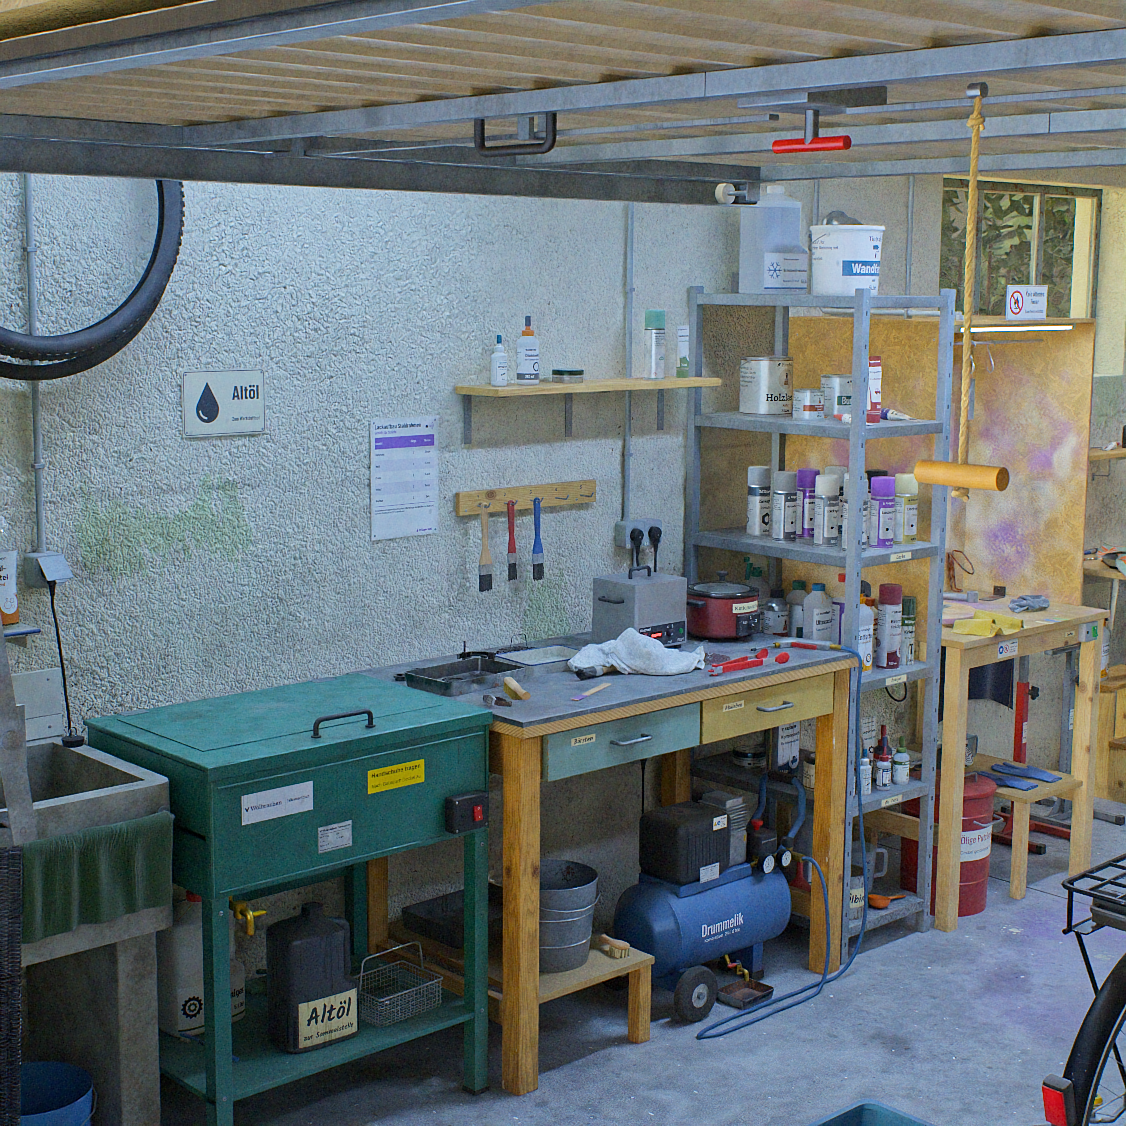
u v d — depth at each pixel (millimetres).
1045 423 5626
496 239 4607
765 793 4940
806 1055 4351
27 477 3820
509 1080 4139
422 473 4530
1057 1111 3009
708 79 2046
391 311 4411
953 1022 4552
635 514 5064
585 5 1627
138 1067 3683
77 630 3942
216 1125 3649
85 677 3967
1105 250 6720
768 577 5483
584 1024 4521
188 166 2992
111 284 3898
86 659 3964
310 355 4267
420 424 4507
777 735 5092
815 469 5095
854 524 4740
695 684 4343
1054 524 5637
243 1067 3797
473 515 4661
